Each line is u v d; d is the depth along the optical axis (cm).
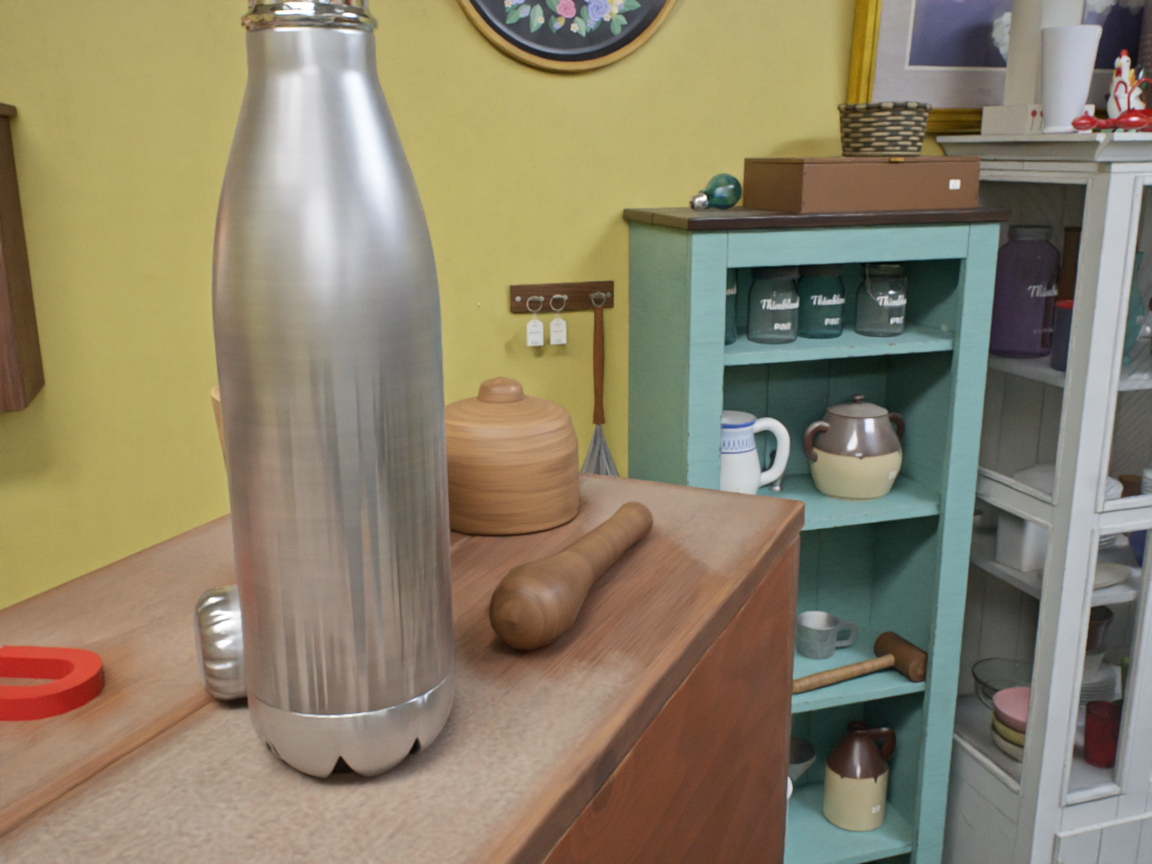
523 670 48.3
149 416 176.9
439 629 39.7
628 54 183.8
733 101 193.6
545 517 65.4
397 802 38.6
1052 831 203.0
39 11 158.6
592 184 189.6
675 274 173.9
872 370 213.6
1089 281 177.3
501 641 51.2
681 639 51.3
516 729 43.4
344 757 38.5
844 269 206.3
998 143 191.3
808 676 200.8
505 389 66.1
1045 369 194.5
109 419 175.2
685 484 177.3
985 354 188.0
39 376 166.5
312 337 34.5
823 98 198.6
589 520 67.7
